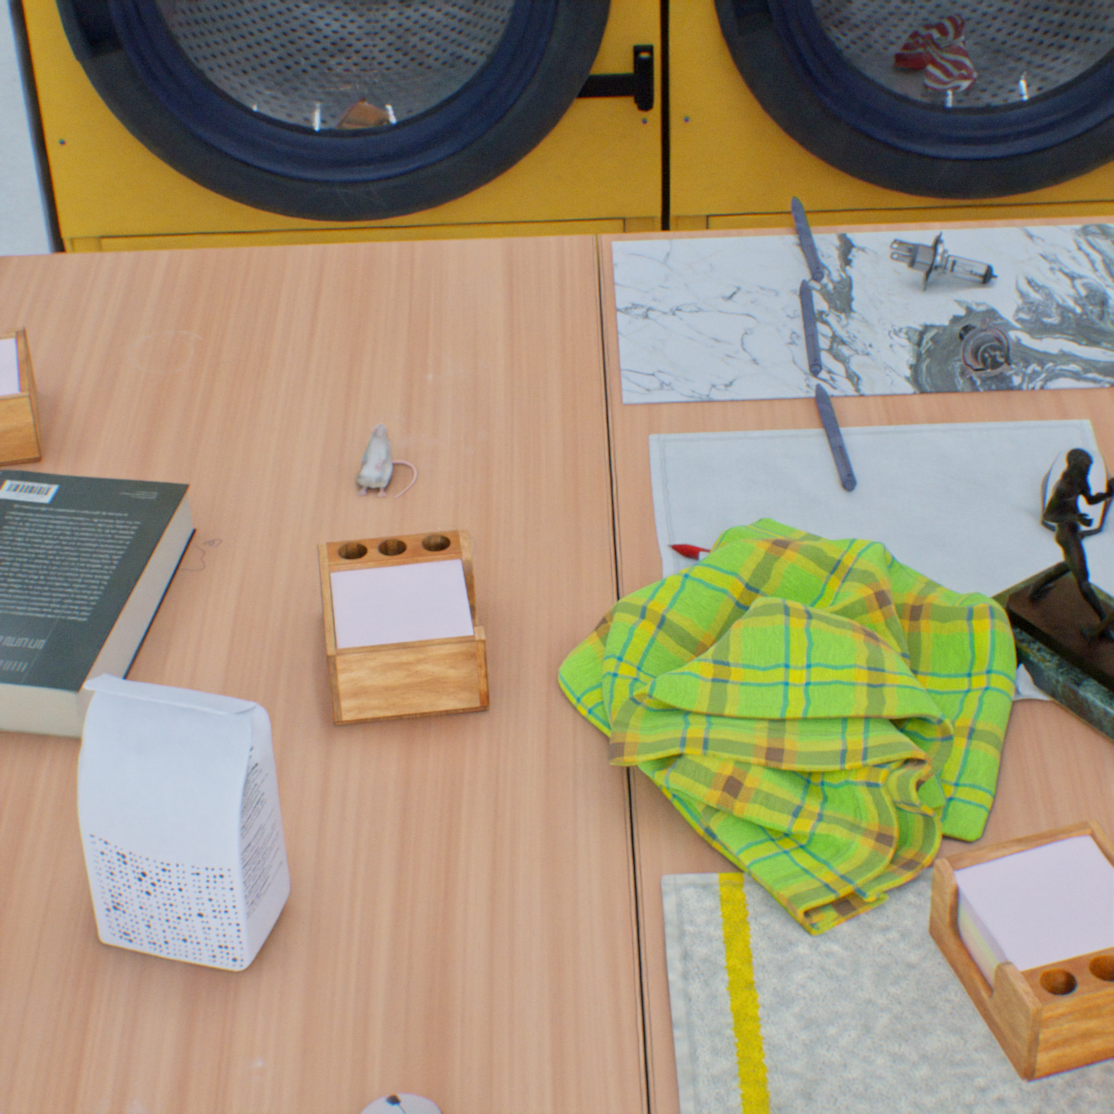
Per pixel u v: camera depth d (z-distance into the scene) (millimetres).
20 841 1631
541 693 1733
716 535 1870
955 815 1611
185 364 2086
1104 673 1677
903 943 1527
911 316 2105
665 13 3439
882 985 1500
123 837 1488
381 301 2157
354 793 1657
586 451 1966
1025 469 1925
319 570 1752
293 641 1788
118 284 2194
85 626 1740
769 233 2228
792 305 2126
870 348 2068
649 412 2007
